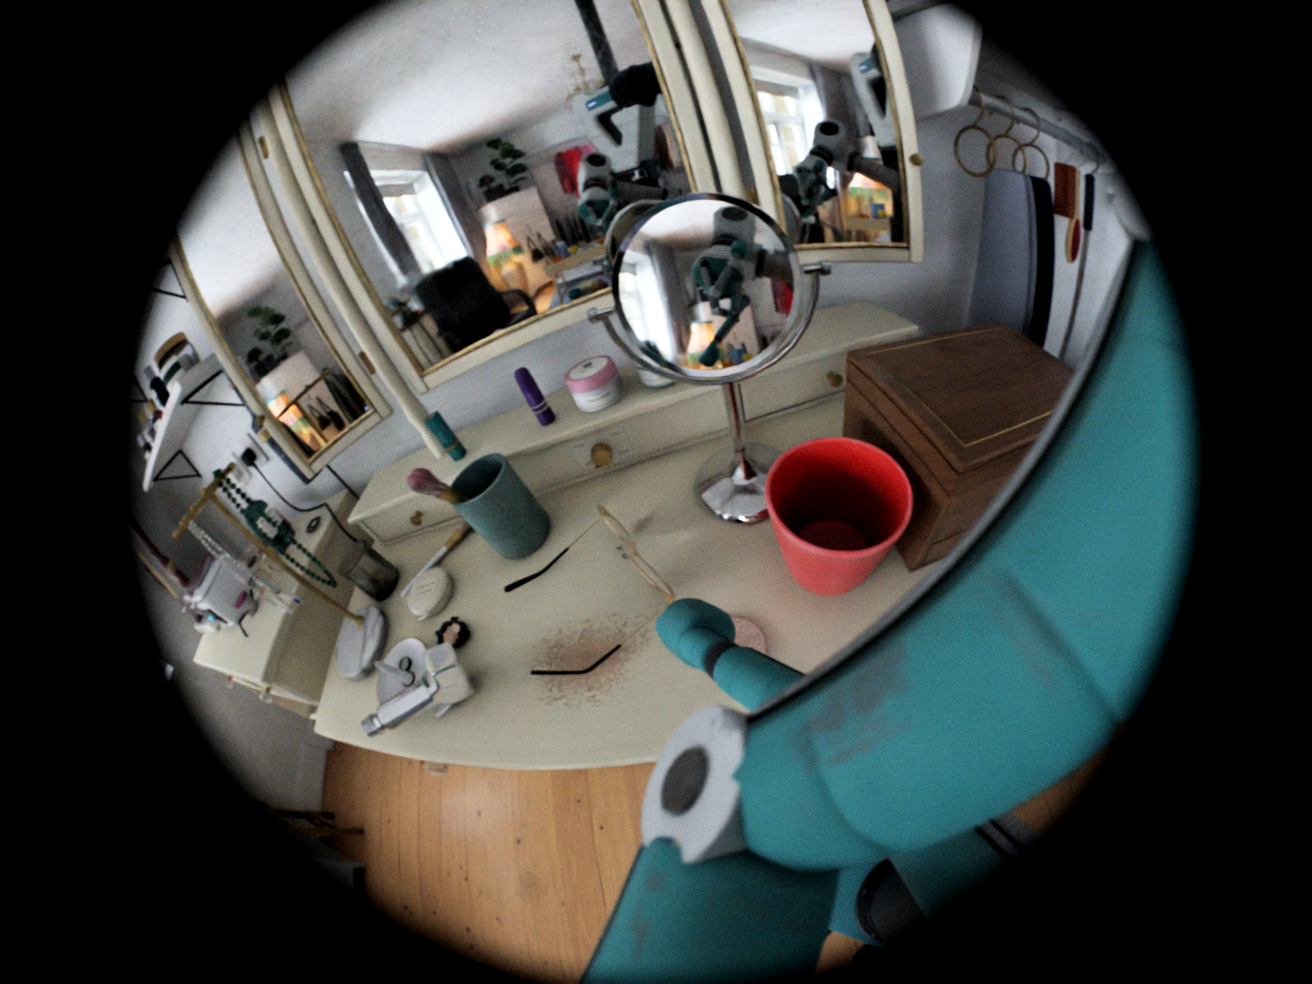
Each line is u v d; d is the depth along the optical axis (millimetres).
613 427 408
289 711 663
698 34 180
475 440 451
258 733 472
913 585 233
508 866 482
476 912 333
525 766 202
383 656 306
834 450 257
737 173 291
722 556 315
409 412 396
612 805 631
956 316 527
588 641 283
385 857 422
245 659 232
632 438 423
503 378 487
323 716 239
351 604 387
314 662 316
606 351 492
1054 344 610
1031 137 243
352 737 220
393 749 213
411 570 411
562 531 394
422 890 354
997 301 360
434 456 459
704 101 236
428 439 427
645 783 669
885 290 483
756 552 307
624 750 204
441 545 434
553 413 420
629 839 549
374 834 487
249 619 302
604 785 679
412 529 457
